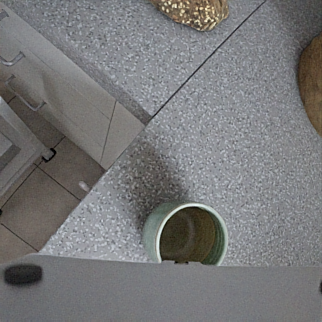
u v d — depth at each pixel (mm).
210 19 259
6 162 764
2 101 405
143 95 252
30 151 811
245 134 295
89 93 374
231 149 287
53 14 220
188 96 270
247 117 297
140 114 271
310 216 332
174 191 260
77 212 226
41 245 1006
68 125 724
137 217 246
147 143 252
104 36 238
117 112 366
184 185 265
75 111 526
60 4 222
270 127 310
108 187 237
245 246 290
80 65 258
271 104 312
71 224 223
